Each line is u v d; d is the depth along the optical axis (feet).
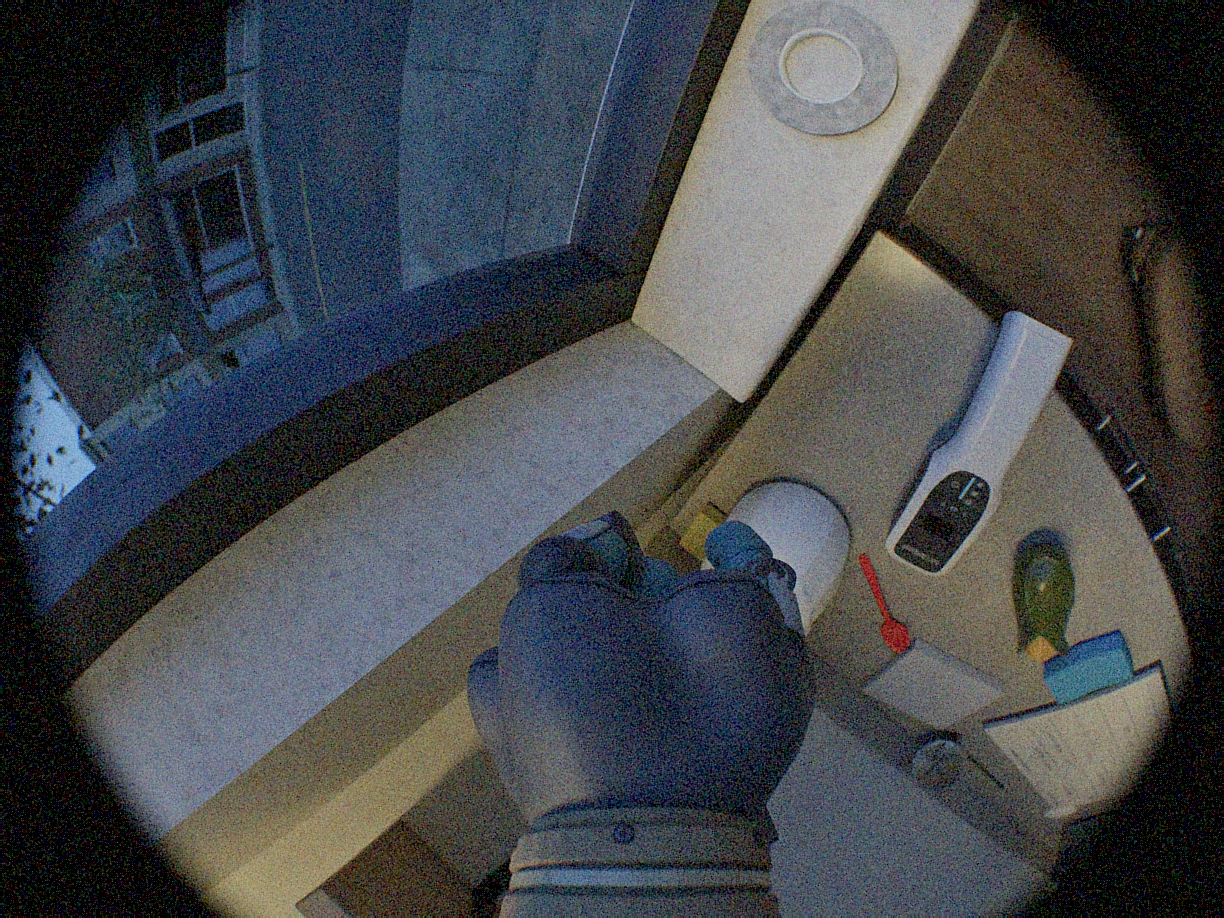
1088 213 1.285
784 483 1.240
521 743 0.240
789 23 0.386
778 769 0.235
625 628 0.281
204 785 0.236
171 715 0.267
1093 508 0.579
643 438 0.821
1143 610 0.472
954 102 0.923
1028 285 1.998
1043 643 0.657
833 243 0.622
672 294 0.922
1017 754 0.941
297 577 0.475
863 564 1.202
